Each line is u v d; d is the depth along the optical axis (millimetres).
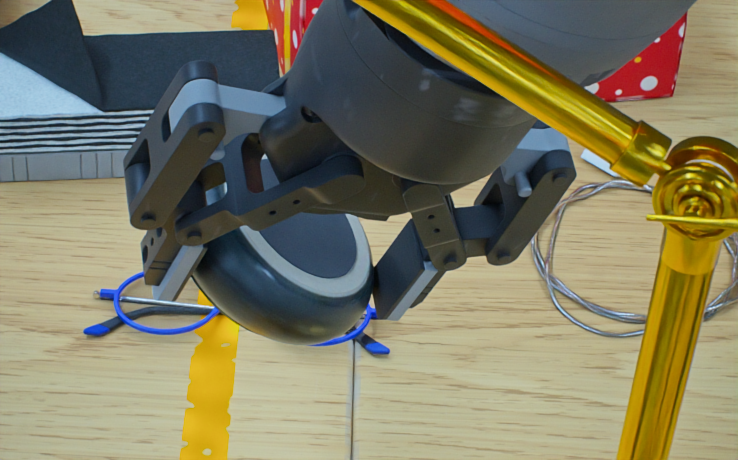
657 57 911
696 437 753
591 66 493
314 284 632
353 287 647
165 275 622
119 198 851
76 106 837
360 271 656
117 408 751
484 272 825
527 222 622
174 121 559
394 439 745
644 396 467
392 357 781
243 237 623
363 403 760
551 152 601
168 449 735
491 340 792
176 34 880
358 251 663
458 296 812
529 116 535
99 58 863
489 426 753
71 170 855
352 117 536
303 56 552
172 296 627
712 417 763
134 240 830
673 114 921
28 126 835
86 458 729
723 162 422
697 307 444
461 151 536
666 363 456
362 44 522
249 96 562
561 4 464
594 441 749
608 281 824
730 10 996
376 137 535
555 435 751
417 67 512
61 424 742
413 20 417
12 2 969
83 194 852
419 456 739
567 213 858
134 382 762
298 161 572
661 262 440
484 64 418
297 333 633
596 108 419
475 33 418
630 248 842
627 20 474
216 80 559
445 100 518
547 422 756
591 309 807
